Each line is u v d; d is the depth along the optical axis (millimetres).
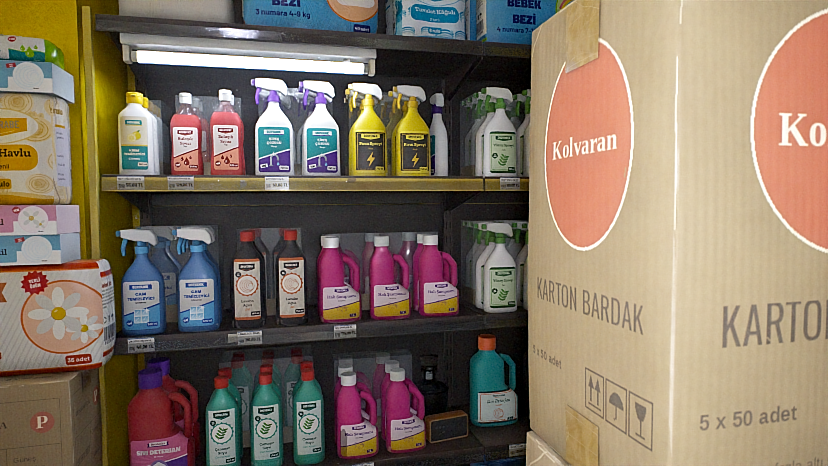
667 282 329
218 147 1362
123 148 1306
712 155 325
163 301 1332
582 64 414
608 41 382
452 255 1829
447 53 1434
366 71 1413
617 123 374
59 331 1089
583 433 426
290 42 1328
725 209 329
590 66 405
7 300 1064
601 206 394
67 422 1064
